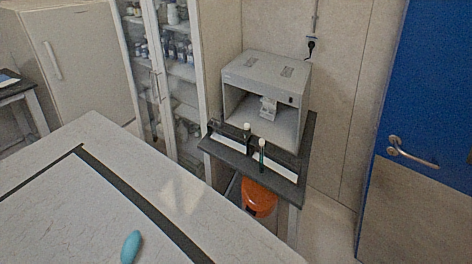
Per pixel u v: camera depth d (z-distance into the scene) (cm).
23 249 78.6
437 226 93.1
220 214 82.4
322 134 128.5
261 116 115.0
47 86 154.6
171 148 137.5
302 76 96.0
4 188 97.4
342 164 127.6
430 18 72.0
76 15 157.9
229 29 118.4
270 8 120.3
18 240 80.9
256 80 92.4
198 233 77.5
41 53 144.4
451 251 93.5
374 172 99.9
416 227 97.8
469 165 80.3
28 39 142.4
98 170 100.6
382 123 91.1
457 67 72.7
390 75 83.6
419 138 85.6
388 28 93.6
